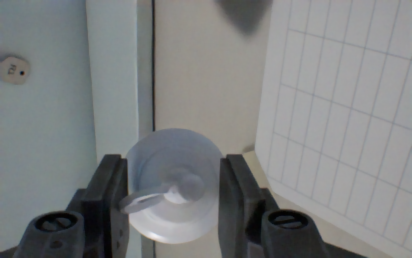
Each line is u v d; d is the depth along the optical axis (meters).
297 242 0.084
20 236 0.426
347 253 0.091
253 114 0.306
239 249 0.104
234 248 0.103
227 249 0.117
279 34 0.265
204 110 0.344
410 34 0.208
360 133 0.244
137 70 0.357
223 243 0.126
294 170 0.288
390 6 0.211
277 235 0.087
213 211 0.150
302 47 0.255
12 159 0.389
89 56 0.407
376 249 0.264
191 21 0.324
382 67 0.223
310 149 0.274
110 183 0.110
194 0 0.315
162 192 0.100
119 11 0.349
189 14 0.324
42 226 0.093
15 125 0.379
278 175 0.301
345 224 0.271
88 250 0.091
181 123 0.371
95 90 0.418
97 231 0.098
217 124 0.338
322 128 0.262
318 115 0.261
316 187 0.279
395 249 0.249
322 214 0.282
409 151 0.226
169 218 0.131
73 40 0.391
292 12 0.253
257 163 0.312
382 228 0.252
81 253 0.085
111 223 0.100
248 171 0.118
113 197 0.103
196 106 0.350
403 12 0.207
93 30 0.388
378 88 0.228
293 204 0.304
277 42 0.268
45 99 0.391
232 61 0.306
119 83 0.382
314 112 0.263
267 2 0.269
